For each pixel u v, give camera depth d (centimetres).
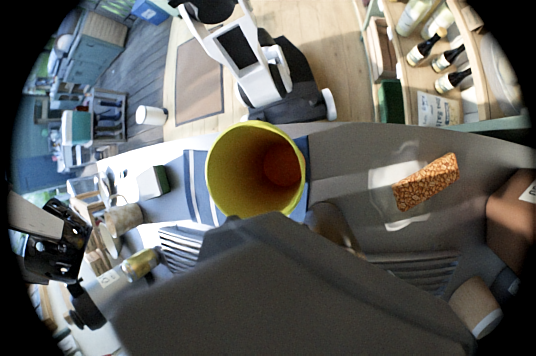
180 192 31.0
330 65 90.7
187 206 31.2
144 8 84.2
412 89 43.1
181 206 31.7
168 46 121.9
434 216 18.3
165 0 75.7
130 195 38.4
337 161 21.5
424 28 30.3
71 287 19.2
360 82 87.9
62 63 84.4
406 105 45.6
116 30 115.0
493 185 13.0
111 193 42.7
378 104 77.7
